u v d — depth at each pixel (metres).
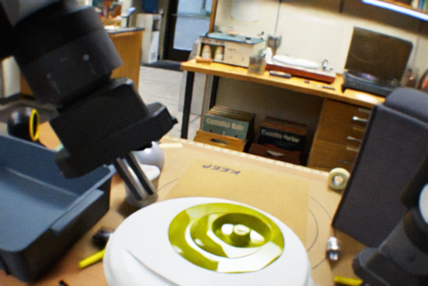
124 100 0.290
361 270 0.421
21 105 3.416
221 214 0.456
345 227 0.650
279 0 2.271
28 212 0.601
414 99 0.520
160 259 0.363
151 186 0.340
